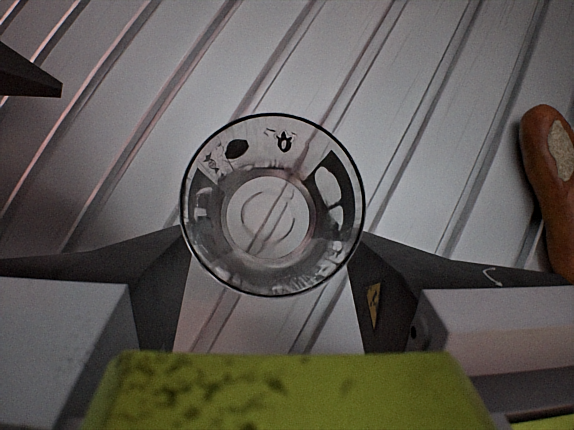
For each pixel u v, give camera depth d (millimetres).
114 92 223
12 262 66
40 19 231
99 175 214
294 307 206
